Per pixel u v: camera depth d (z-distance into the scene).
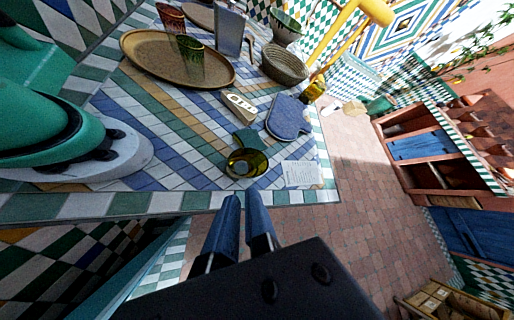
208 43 0.381
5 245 0.196
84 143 0.116
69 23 0.233
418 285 1.321
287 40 0.547
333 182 0.360
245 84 0.374
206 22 0.398
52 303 0.269
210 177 0.230
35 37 0.196
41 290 0.247
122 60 0.253
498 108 1.627
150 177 0.195
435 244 1.766
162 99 0.252
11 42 0.119
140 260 0.286
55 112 0.100
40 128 0.092
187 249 0.708
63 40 0.228
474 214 1.691
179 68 0.296
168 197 0.194
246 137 0.267
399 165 2.173
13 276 0.208
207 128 0.269
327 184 0.347
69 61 0.151
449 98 2.002
